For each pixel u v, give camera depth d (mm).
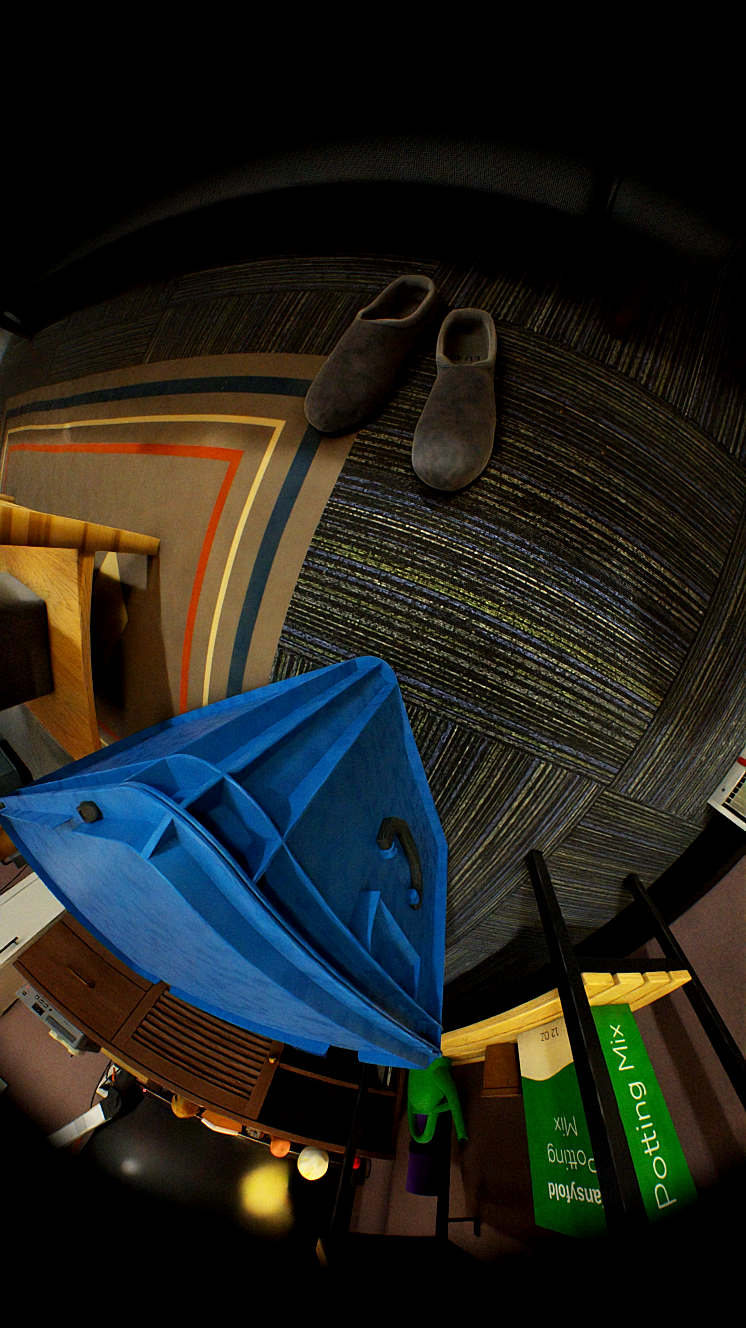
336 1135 383
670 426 220
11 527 121
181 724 407
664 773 375
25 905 443
